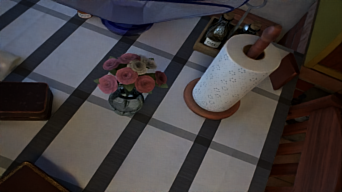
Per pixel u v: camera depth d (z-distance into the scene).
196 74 0.766
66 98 0.654
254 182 0.641
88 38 0.756
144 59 0.498
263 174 0.655
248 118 0.727
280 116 0.751
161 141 0.647
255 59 0.511
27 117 0.583
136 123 0.658
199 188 0.609
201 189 0.609
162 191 0.590
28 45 0.707
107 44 0.758
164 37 0.812
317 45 0.962
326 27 0.974
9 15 0.743
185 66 0.773
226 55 0.508
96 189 0.565
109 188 0.571
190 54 0.799
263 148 0.691
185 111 0.700
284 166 0.703
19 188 0.479
